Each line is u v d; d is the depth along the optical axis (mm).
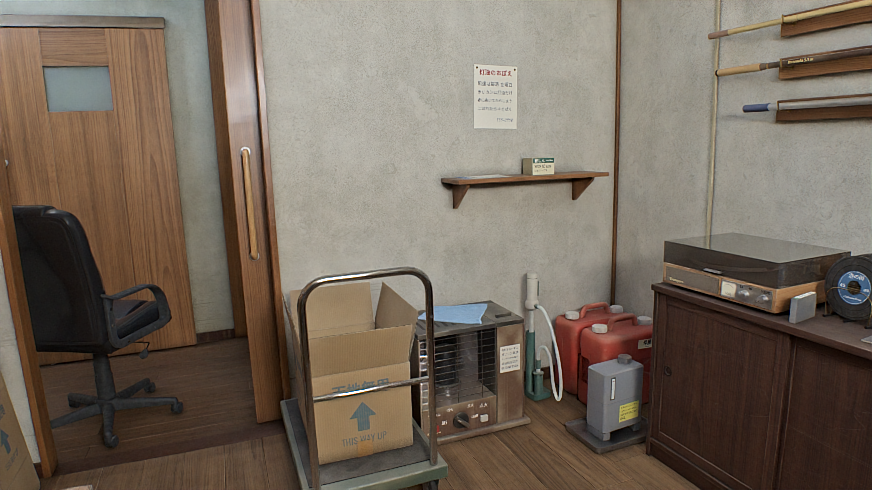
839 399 1471
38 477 2118
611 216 2967
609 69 2815
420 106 2477
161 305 2605
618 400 2286
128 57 3220
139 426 2549
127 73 3232
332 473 1836
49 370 3245
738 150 2213
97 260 3333
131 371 3213
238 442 2397
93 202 3275
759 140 2118
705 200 2397
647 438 2192
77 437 2450
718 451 1869
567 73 2728
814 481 1557
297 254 2381
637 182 2790
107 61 3183
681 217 2537
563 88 2733
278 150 2283
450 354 2428
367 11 2324
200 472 2169
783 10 1963
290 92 2263
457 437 2364
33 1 3045
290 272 2382
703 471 1931
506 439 2367
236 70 2276
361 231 2470
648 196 2726
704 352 1894
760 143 2115
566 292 2937
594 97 2808
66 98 3188
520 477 2088
